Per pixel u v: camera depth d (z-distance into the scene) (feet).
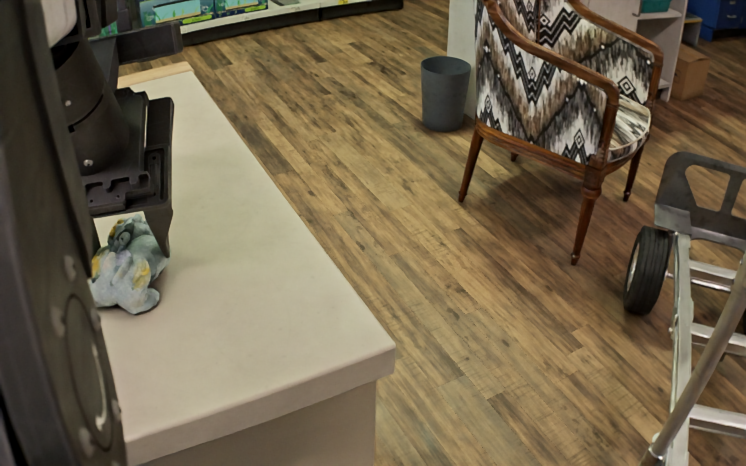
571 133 5.533
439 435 4.631
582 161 5.589
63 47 1.040
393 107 9.166
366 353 1.419
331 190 7.371
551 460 4.388
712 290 5.872
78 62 1.075
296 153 8.075
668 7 8.628
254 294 1.578
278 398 1.349
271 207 1.887
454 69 8.563
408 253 6.429
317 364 1.392
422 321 5.643
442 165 7.829
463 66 8.435
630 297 5.332
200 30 11.446
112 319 1.493
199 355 1.407
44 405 0.308
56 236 0.398
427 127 8.626
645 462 3.326
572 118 5.451
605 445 4.460
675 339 4.280
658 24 9.291
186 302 1.550
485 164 7.858
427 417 4.775
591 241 6.574
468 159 6.818
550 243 6.550
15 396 0.303
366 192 7.335
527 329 5.534
